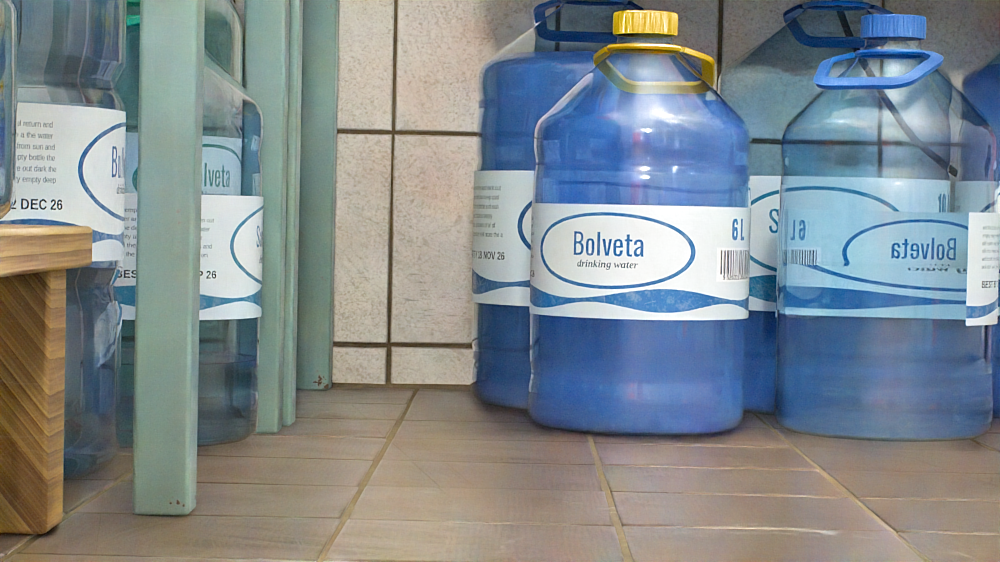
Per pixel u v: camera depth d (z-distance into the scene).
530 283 1.854
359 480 1.475
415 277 2.235
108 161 1.430
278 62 1.744
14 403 1.192
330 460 1.586
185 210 1.272
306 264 2.178
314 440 1.718
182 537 1.201
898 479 1.540
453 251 2.234
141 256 1.273
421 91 2.229
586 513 1.334
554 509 1.348
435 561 1.137
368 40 2.228
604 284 1.780
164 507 1.277
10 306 1.191
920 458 1.680
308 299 2.179
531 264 1.851
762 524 1.301
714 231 1.791
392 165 2.233
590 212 1.784
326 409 1.984
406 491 1.415
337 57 2.191
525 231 1.985
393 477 1.490
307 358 2.181
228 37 2.229
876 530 1.288
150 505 1.277
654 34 1.878
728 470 1.575
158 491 1.277
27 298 1.191
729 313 1.807
